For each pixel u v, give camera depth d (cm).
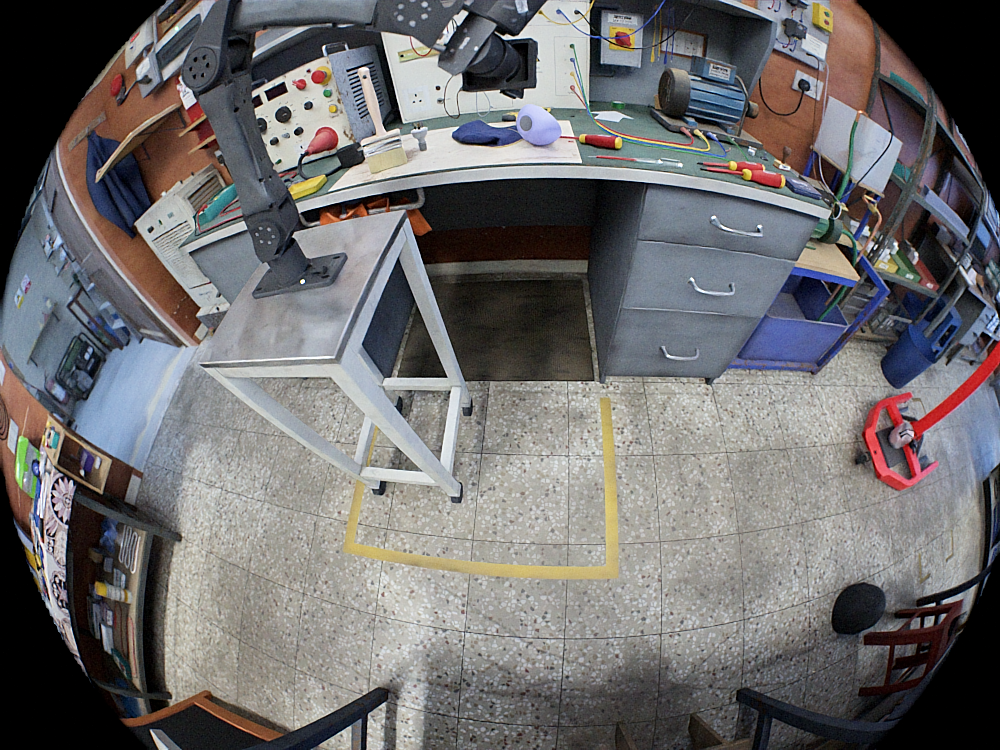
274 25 15.2
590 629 80.2
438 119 81.8
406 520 102.4
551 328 139.9
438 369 133.1
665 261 71.8
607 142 55.2
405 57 65.3
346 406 128.1
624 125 68.0
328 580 91.4
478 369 131.5
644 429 112.9
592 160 53.5
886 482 81.4
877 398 105.0
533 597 87.1
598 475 105.9
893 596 56.8
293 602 86.4
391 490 108.3
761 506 92.2
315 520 103.0
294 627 81.4
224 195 70.3
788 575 77.4
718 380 120.4
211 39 11.8
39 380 99.9
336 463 80.8
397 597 88.7
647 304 84.8
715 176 50.3
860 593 57.8
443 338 84.2
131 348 182.9
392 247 52.2
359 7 16.7
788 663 60.3
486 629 82.6
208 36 11.2
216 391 140.3
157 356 167.2
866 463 90.7
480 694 71.2
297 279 45.2
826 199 60.5
